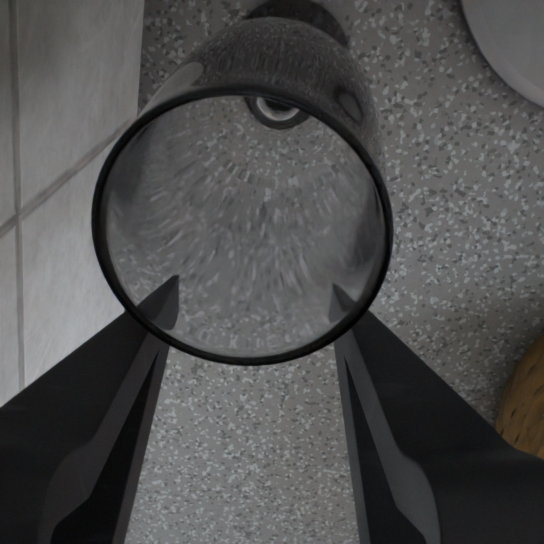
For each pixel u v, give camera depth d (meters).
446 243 0.334
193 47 0.296
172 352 0.378
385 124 0.307
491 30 0.274
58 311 0.243
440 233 0.331
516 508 0.083
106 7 0.235
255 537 0.448
